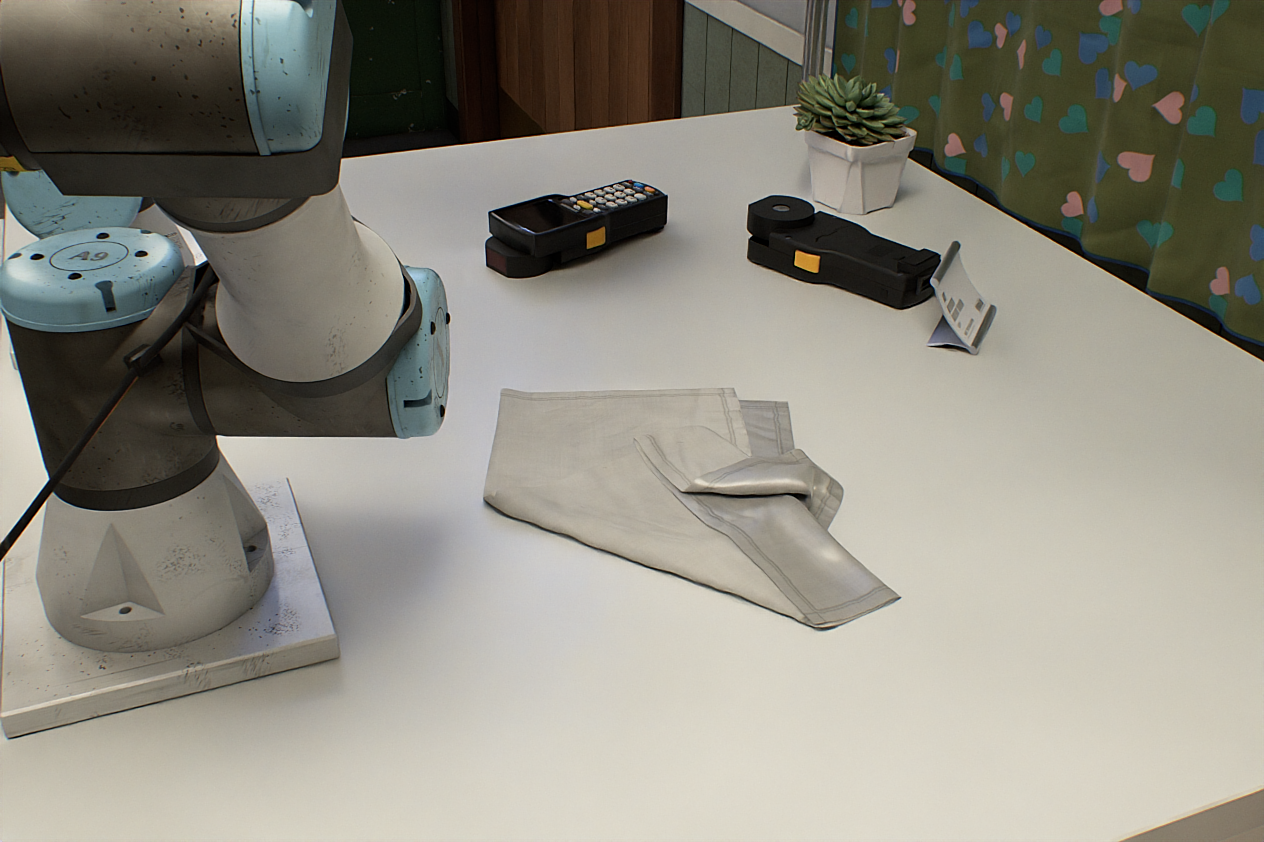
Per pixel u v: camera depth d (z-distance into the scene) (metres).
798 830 0.621
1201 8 1.073
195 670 0.691
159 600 0.692
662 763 0.658
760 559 0.790
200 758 0.659
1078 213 1.249
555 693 0.702
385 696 0.699
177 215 0.487
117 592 0.699
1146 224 1.177
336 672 0.715
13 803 0.632
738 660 0.726
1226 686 0.710
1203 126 1.066
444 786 0.643
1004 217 1.307
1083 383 1.007
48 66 0.418
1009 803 0.636
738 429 0.939
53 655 0.699
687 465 0.889
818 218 1.204
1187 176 1.089
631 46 2.615
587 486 0.869
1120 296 1.146
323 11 0.443
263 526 0.764
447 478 0.885
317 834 0.617
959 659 0.728
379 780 0.646
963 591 0.781
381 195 1.349
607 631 0.747
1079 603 0.772
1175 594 0.780
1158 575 0.796
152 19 0.416
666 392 0.987
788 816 0.628
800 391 0.993
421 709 0.690
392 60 3.849
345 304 0.584
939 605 0.769
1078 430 0.945
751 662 0.724
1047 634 0.747
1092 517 0.849
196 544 0.699
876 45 1.513
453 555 0.809
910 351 1.052
